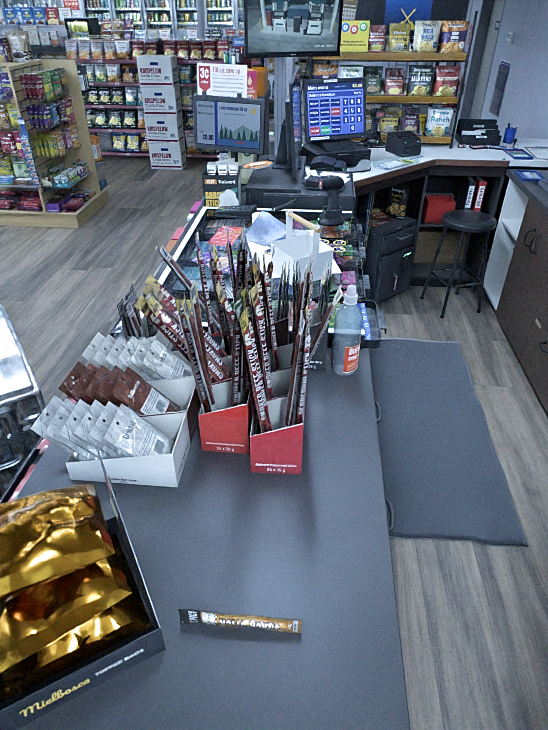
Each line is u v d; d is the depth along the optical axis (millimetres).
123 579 772
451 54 3224
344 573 928
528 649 1737
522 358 2925
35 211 4860
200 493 1079
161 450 1116
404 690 772
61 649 767
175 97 6110
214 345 1295
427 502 2235
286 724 736
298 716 744
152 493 1079
